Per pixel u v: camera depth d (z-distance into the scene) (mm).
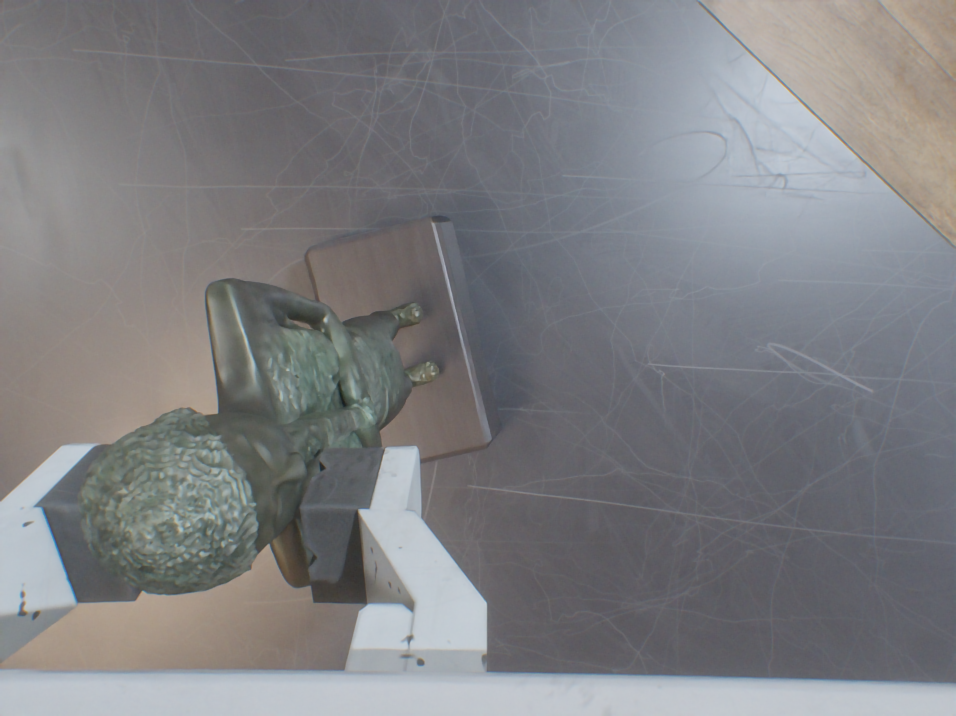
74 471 92
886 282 277
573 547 295
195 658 307
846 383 283
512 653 302
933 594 293
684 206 275
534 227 278
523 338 284
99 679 53
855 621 295
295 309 126
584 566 296
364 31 270
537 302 282
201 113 276
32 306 288
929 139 1031
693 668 300
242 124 276
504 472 292
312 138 276
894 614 295
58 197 282
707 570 295
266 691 52
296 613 303
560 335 283
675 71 269
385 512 84
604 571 296
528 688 52
